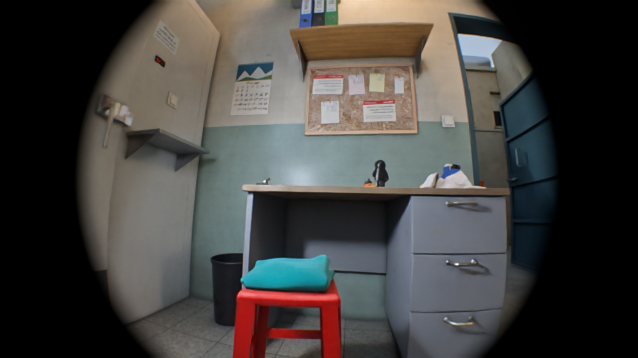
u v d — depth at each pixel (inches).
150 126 43.21
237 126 60.31
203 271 55.53
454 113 51.89
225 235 56.07
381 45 52.32
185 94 53.46
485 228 28.18
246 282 20.38
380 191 30.72
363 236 49.65
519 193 89.45
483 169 164.07
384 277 48.84
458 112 51.77
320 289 20.16
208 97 63.45
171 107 48.97
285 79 60.28
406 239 32.53
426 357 26.68
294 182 55.40
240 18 66.75
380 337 40.24
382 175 37.47
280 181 56.00
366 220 50.08
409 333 27.66
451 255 28.41
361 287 49.26
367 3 60.47
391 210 44.62
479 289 27.05
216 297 43.02
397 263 37.77
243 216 56.09
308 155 55.92
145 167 42.38
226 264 42.68
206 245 56.47
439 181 34.07
